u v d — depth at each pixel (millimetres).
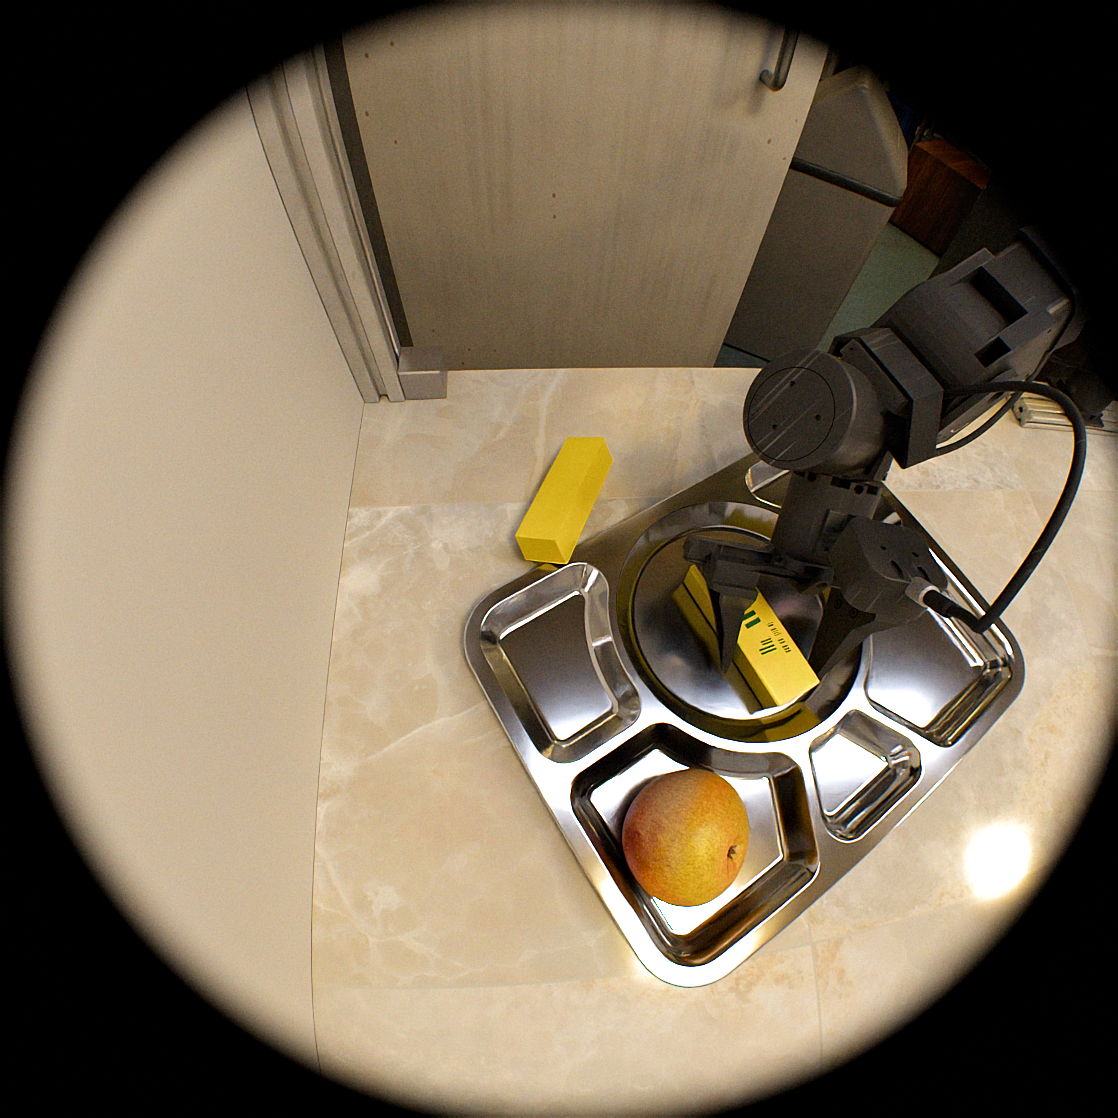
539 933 302
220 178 220
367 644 376
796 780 333
